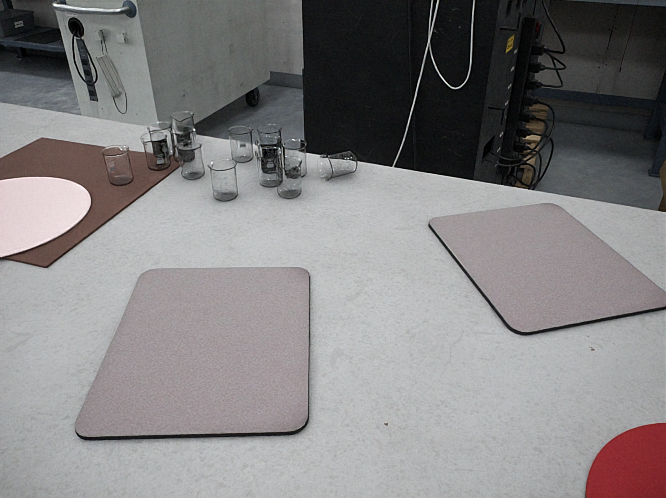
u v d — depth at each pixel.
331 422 0.463
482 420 0.465
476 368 0.515
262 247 0.684
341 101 1.846
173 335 0.544
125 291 0.610
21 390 0.492
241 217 0.744
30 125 1.021
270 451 0.440
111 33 2.570
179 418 0.460
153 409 0.468
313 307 0.588
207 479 0.419
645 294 0.598
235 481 0.418
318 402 0.481
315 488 0.413
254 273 0.630
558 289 0.605
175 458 0.435
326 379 0.503
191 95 2.939
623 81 3.238
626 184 2.766
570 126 3.415
